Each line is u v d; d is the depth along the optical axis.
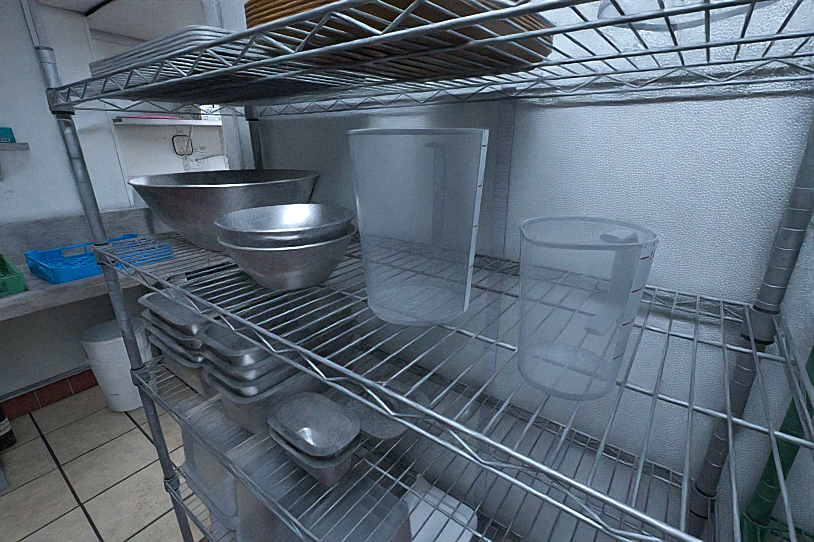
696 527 0.639
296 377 0.763
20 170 1.995
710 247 0.557
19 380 2.152
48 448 1.956
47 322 2.201
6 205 1.979
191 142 2.852
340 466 0.629
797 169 0.482
